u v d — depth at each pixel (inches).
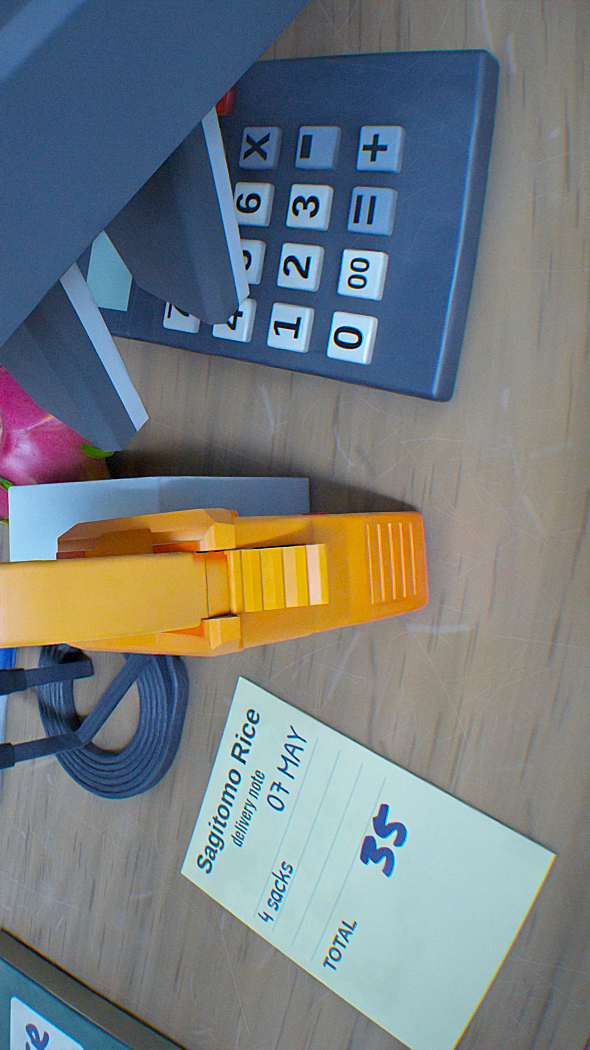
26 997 17.27
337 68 11.65
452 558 11.09
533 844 9.72
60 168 2.97
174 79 3.11
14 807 19.17
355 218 11.41
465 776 10.71
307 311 12.09
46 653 17.76
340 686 12.50
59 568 7.29
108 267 15.07
